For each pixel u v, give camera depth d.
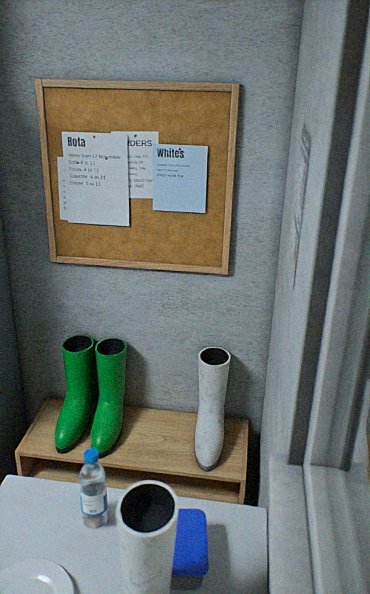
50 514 1.345
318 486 0.886
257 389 2.000
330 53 0.803
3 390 1.987
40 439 1.938
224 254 1.777
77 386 1.942
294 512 0.892
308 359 0.897
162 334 1.967
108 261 1.854
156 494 1.037
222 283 1.847
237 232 1.764
